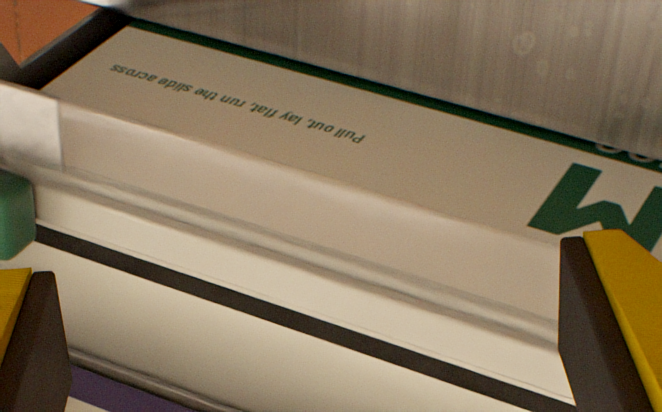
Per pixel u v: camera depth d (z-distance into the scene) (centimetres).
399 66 54.1
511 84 52.3
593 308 11.4
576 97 51.4
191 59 57.5
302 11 54.7
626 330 10.9
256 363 52.5
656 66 49.3
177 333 53.5
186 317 52.8
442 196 50.5
